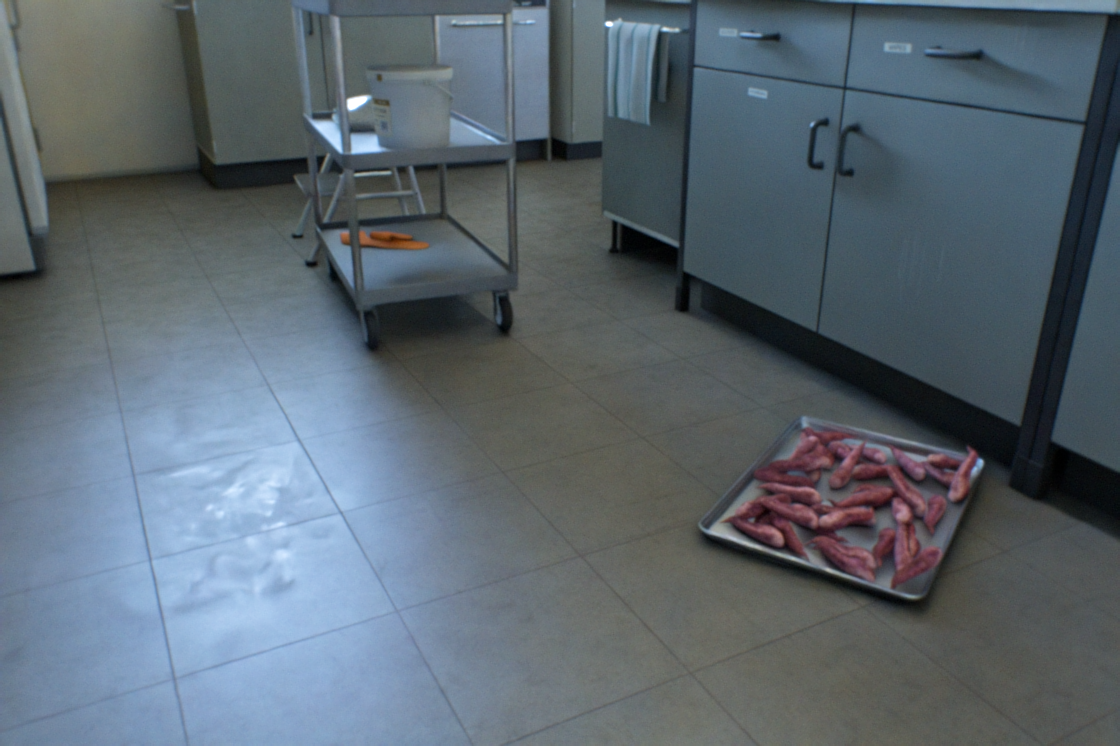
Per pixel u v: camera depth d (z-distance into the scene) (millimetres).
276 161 4376
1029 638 1419
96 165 4533
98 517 1731
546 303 2842
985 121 1734
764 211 2341
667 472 1887
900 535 1595
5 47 2806
